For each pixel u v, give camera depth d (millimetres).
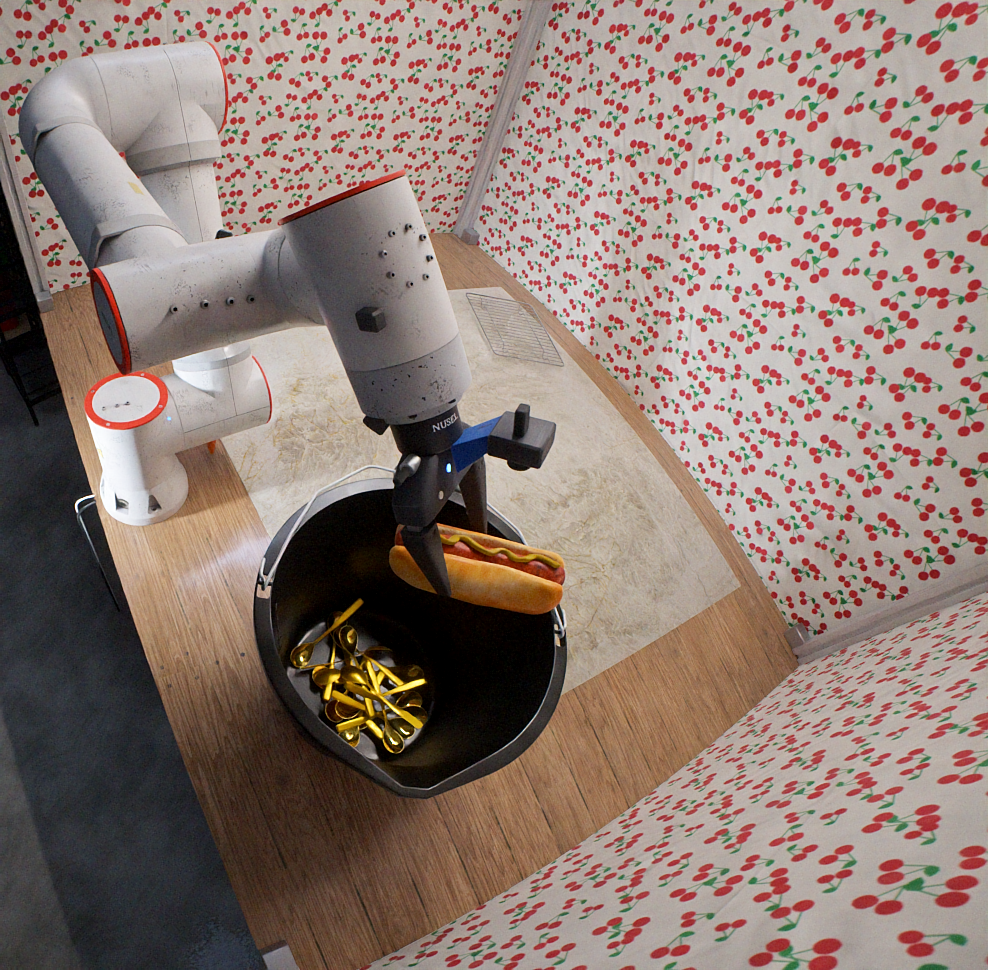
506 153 973
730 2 404
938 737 266
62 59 621
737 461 810
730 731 701
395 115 888
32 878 1276
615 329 969
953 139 283
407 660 740
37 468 1761
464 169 1060
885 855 212
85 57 361
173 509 833
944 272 356
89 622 1547
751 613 806
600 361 1053
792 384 637
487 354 1027
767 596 823
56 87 359
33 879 1275
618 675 754
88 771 1388
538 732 450
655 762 699
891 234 394
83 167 325
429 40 724
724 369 758
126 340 301
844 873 229
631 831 580
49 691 1467
